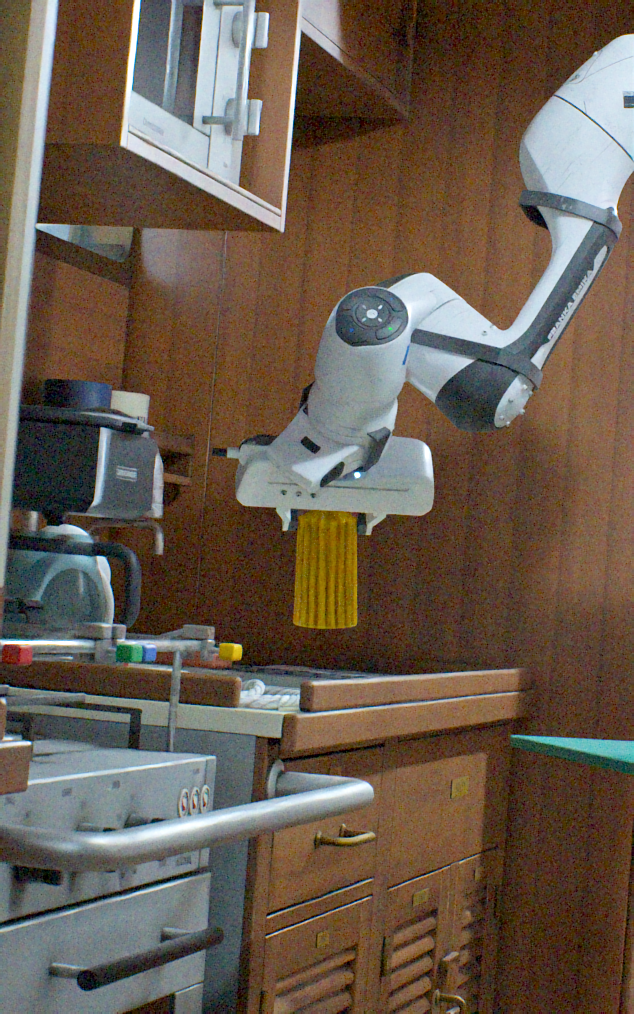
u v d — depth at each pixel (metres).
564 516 3.371
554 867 3.325
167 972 2.089
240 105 2.684
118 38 2.347
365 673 3.305
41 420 2.469
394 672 3.360
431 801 2.889
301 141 3.501
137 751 2.175
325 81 3.233
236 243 3.506
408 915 2.810
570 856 3.322
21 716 1.969
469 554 3.393
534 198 2.551
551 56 3.440
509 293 3.418
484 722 3.024
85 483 2.450
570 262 2.533
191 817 1.771
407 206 3.460
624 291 3.385
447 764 2.960
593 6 3.434
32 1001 1.796
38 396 3.207
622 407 3.370
